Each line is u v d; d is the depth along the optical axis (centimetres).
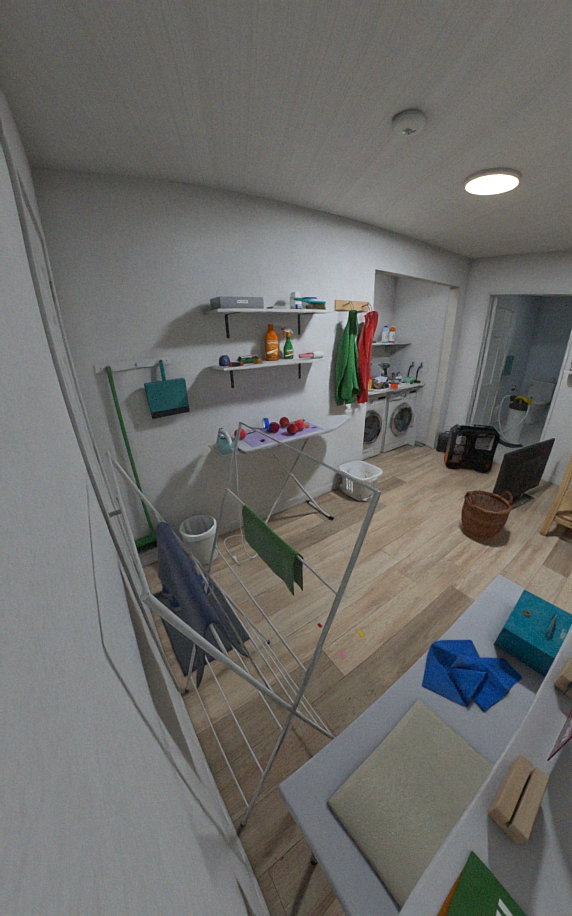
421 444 423.6
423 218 200.1
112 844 14.0
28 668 14.1
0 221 34.0
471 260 310.1
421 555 217.9
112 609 47.5
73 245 127.9
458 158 117.4
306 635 163.2
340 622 170.0
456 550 220.6
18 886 7.9
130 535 45.2
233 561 219.5
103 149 103.3
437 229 222.0
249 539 97.2
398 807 48.8
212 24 59.4
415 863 41.4
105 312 147.9
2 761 9.2
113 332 153.7
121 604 60.4
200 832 38.2
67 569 29.1
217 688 137.5
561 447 292.0
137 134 97.3
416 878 39.9
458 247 269.1
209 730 120.5
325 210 191.8
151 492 200.3
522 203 156.1
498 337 352.2
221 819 72.1
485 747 57.3
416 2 56.7
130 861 15.0
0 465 19.4
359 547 58.6
